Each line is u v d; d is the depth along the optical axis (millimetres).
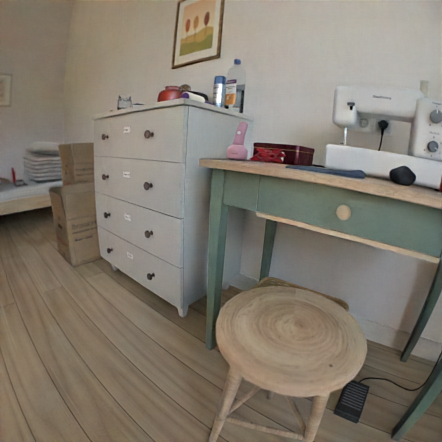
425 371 773
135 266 1198
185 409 671
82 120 2351
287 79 1026
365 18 750
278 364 362
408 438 516
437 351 806
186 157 869
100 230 1383
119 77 1802
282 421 642
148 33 1506
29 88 2254
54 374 696
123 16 1654
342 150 679
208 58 1235
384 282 943
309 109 1001
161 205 972
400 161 584
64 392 639
